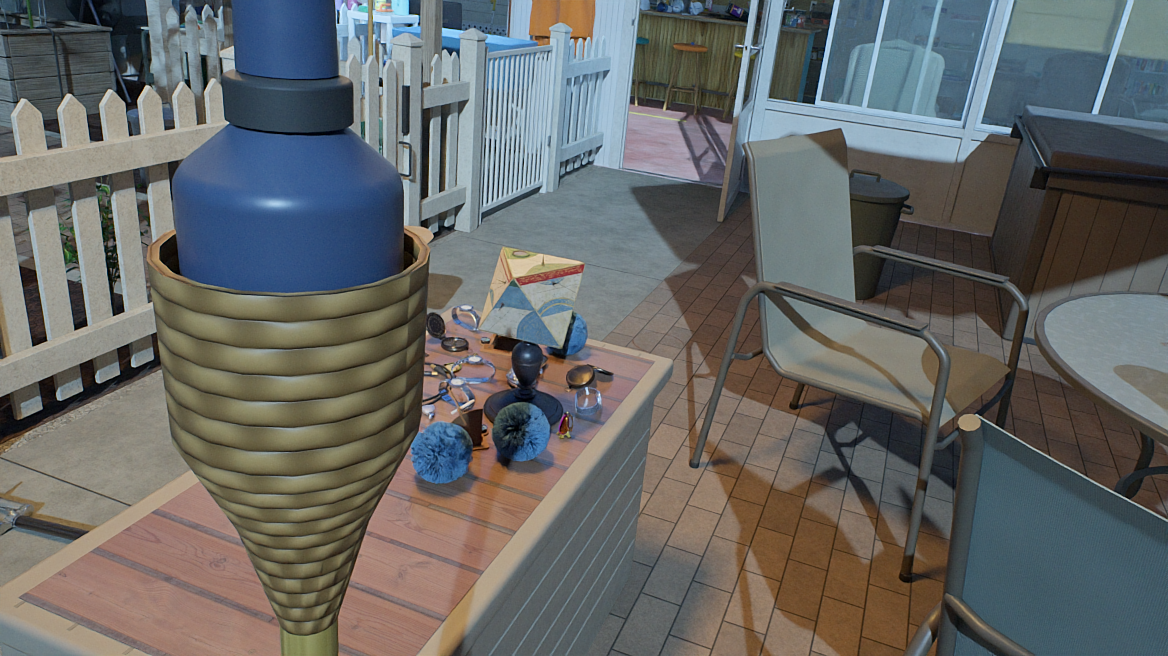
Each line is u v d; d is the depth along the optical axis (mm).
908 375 2335
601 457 1493
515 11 6059
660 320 3597
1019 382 3363
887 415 2994
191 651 1004
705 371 3181
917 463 2710
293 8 301
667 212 5190
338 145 323
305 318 309
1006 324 3751
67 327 2441
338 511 360
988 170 5297
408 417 364
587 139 5803
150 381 2726
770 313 2333
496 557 1209
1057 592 915
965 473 931
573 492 1384
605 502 1680
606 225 4812
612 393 1697
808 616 2010
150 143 2516
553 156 5286
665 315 3654
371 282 333
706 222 5067
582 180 5731
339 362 322
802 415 2933
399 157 3734
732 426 2814
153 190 2611
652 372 1805
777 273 2360
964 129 5263
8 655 1076
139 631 1024
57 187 4481
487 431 1512
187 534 1191
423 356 374
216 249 309
